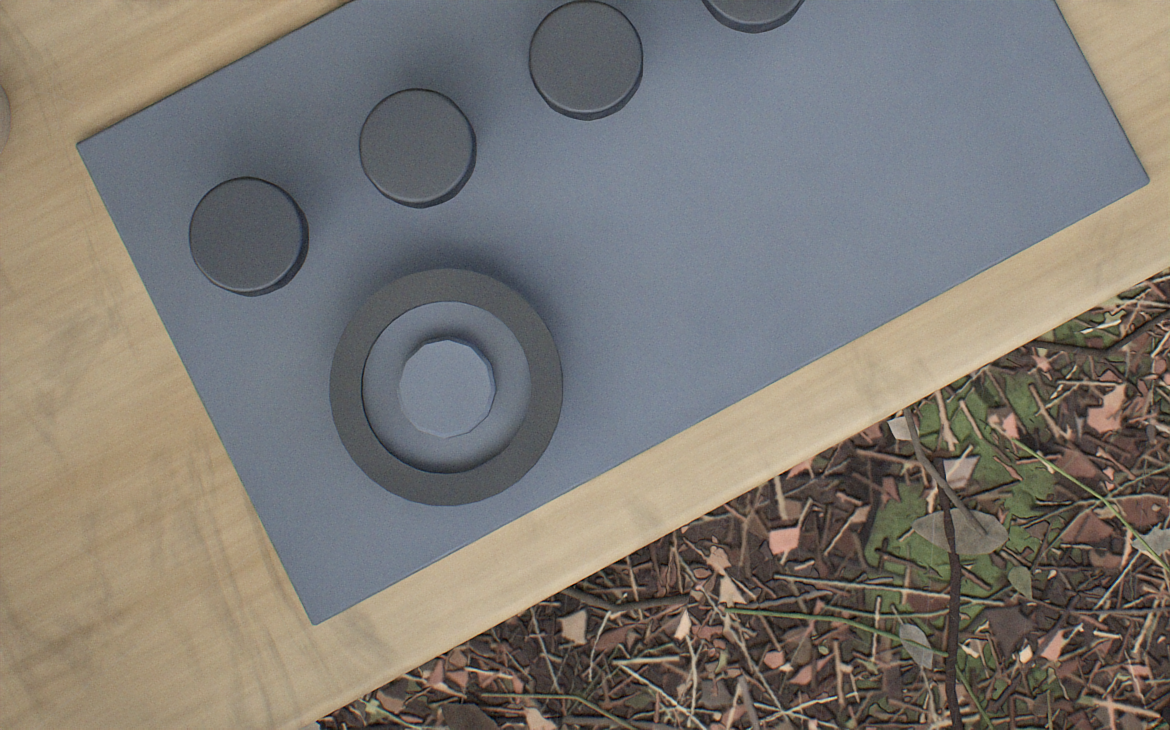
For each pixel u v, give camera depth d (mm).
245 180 802
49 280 835
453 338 814
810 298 831
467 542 824
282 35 842
